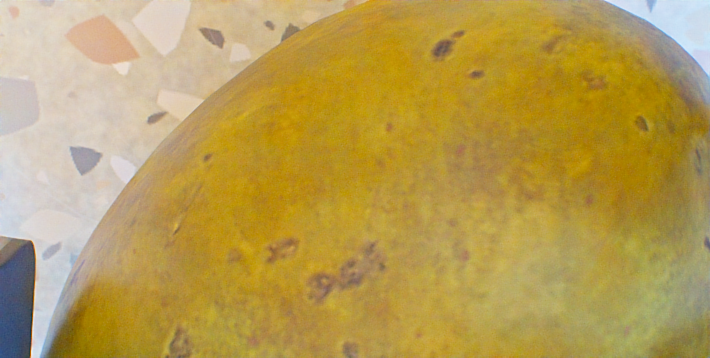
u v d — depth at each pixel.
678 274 0.118
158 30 0.173
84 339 0.127
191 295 0.118
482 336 0.110
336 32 0.131
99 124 0.177
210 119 0.131
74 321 0.131
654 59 0.124
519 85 0.118
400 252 0.112
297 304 0.113
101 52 0.174
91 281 0.131
